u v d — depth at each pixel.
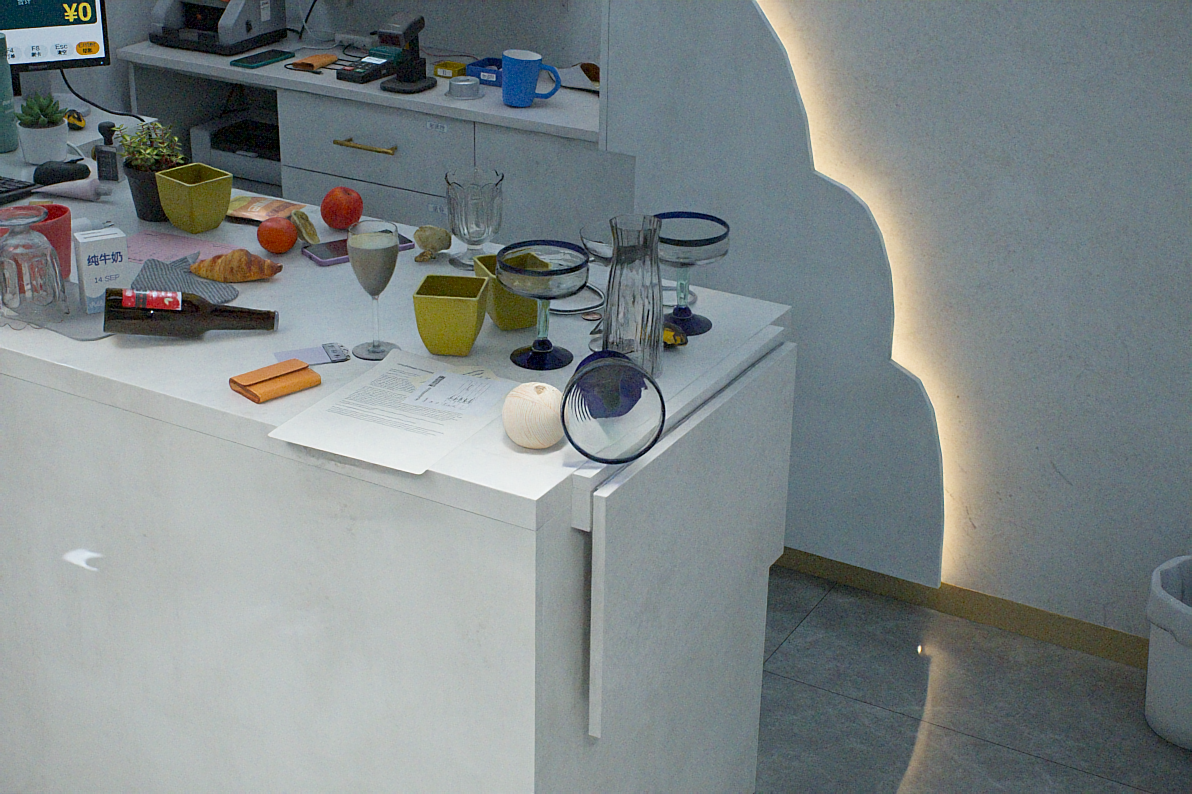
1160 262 3.060
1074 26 2.998
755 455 2.413
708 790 2.663
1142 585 3.281
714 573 2.375
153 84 4.540
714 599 2.395
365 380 2.278
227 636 2.333
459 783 2.203
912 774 3.029
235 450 2.205
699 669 2.526
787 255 3.359
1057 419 3.255
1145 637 3.314
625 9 3.357
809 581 3.621
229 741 2.405
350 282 2.605
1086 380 3.201
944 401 3.360
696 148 3.381
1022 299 3.211
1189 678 3.042
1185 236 3.023
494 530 2.031
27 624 2.549
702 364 2.341
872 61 3.203
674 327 2.377
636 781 2.412
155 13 4.456
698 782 2.619
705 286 3.475
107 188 2.924
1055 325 3.196
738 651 2.648
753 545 2.479
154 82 4.542
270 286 2.587
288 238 2.692
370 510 2.121
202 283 2.582
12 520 2.484
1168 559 3.238
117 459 2.325
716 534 2.351
